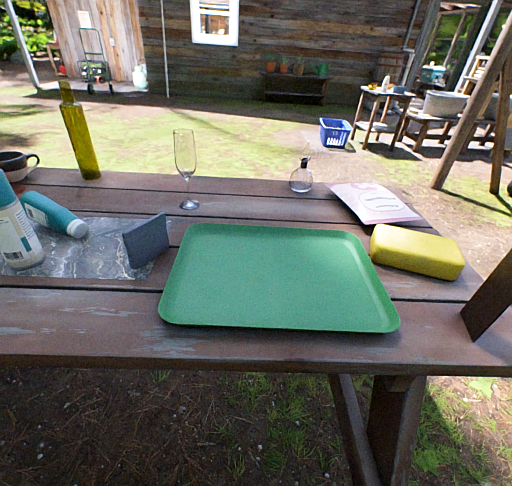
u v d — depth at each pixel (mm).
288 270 629
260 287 580
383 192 860
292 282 598
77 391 1103
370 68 6396
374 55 6253
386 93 3470
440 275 630
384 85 3504
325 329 477
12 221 525
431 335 511
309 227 784
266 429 1036
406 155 3838
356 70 6406
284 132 4407
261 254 669
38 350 441
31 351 439
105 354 442
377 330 508
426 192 2869
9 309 500
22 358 440
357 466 663
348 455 717
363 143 3883
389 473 596
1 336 456
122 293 547
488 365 470
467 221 2427
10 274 568
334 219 829
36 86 6197
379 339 497
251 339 481
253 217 809
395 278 632
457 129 2627
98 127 3997
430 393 1184
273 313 527
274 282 595
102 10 6751
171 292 545
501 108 2485
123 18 6864
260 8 5647
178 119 4649
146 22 5663
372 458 655
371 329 511
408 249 632
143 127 4144
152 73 6193
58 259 613
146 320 499
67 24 6865
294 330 487
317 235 736
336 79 6488
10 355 435
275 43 6005
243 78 6361
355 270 643
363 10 5766
